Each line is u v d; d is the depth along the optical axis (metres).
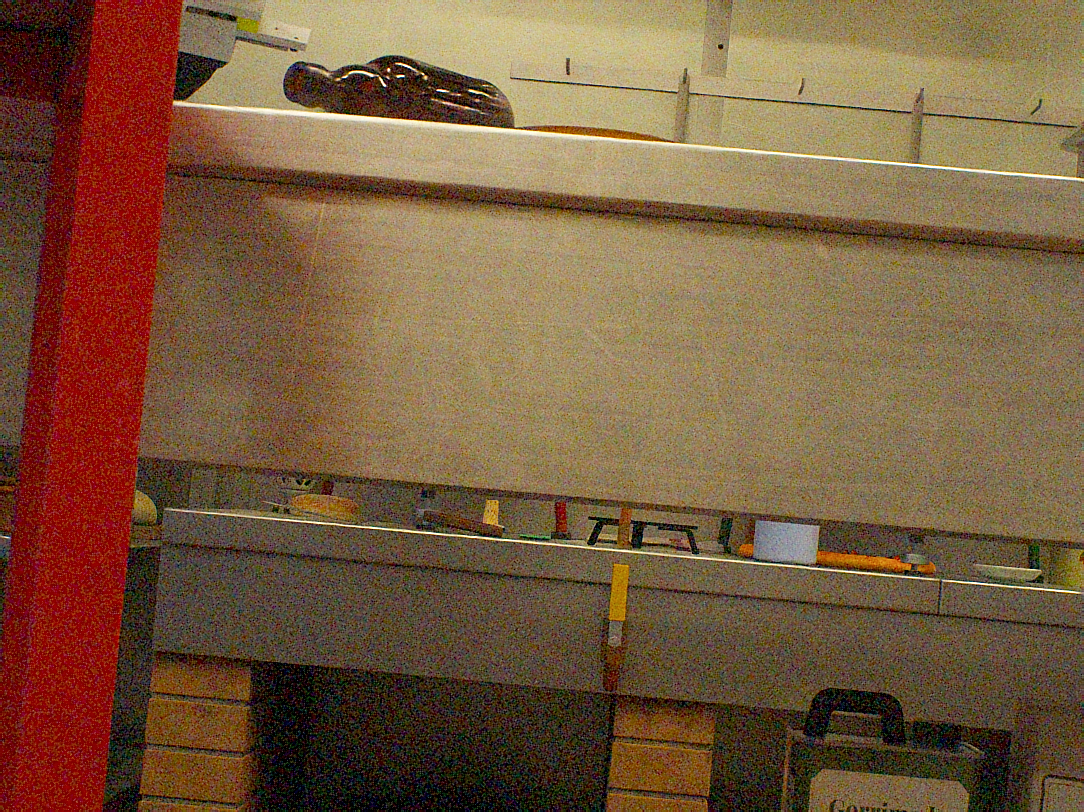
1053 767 1.770
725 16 3.955
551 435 1.347
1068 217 1.316
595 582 3.157
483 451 1.348
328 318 1.354
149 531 3.647
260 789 3.418
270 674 3.385
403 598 3.174
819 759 1.791
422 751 3.910
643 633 3.162
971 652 3.149
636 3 3.963
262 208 1.359
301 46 1.500
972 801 1.788
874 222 1.319
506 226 1.354
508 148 1.326
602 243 1.352
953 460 1.340
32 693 0.973
